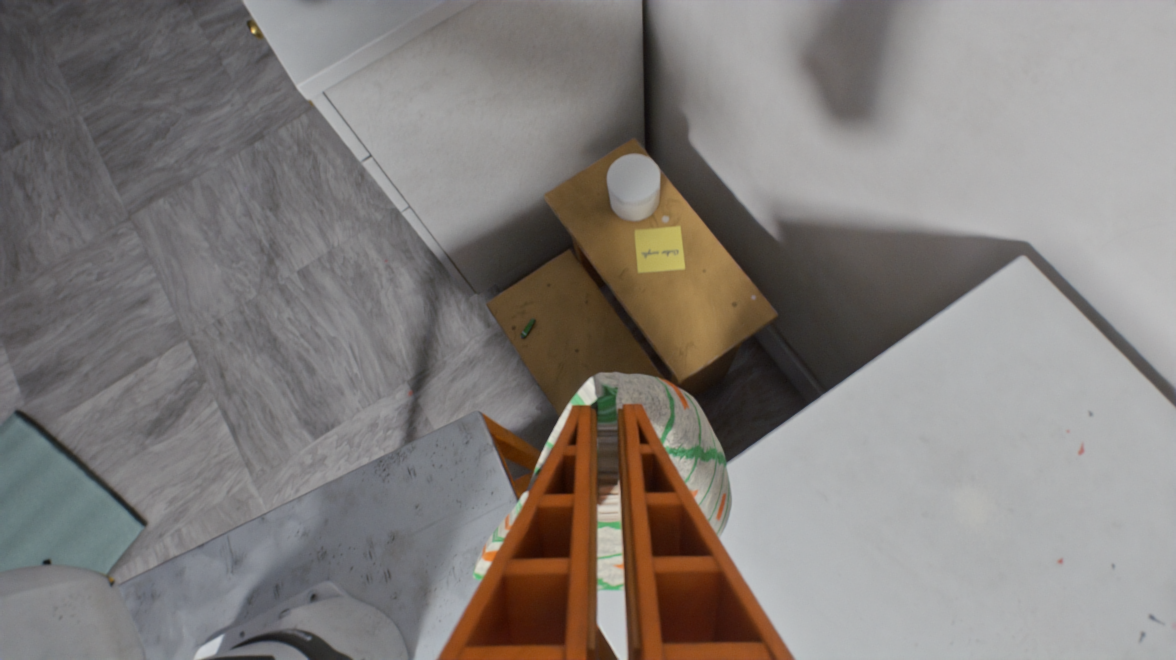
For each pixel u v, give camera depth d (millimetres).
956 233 712
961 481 557
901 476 562
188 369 1599
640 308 1027
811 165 890
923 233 762
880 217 819
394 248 1653
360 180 1721
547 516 102
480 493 686
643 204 1024
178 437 1548
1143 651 509
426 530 679
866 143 758
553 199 1097
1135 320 572
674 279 1037
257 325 1619
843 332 1110
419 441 708
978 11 531
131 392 1592
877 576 540
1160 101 449
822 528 555
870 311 984
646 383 173
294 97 1819
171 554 1467
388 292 1618
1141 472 548
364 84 827
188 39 1912
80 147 1826
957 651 519
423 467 699
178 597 679
